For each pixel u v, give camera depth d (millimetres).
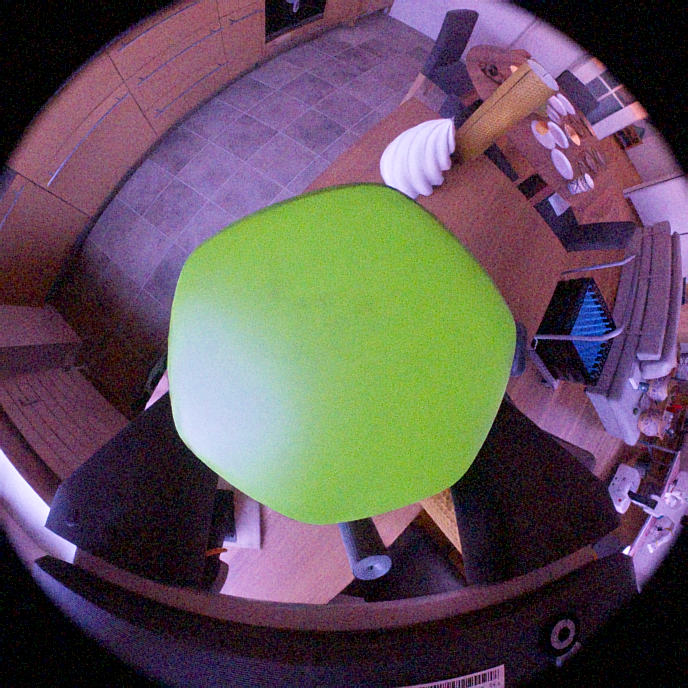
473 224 397
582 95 849
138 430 56
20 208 526
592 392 1756
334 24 1223
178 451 54
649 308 1460
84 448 743
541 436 57
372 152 360
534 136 782
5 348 572
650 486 2321
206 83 988
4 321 626
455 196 389
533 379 1727
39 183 555
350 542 285
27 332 754
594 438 1994
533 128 774
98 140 711
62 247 926
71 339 1071
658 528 1324
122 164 970
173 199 1229
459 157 369
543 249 431
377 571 255
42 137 418
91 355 1185
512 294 418
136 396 1257
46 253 830
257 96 1256
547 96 179
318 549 381
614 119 1312
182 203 1243
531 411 1744
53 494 515
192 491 51
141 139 956
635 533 1928
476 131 300
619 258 1978
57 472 544
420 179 305
